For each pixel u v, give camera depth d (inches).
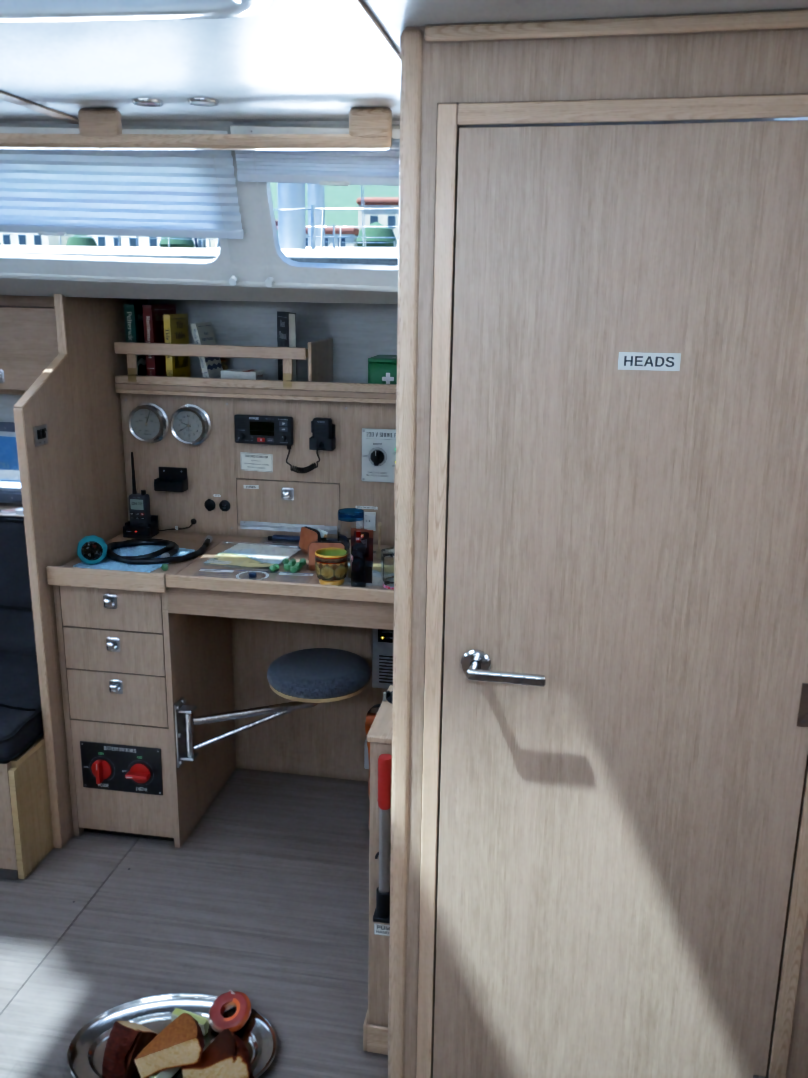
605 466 56.28
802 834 59.97
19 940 92.82
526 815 63.22
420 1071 70.04
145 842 108.92
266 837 110.13
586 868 63.43
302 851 107.51
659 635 58.37
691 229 52.12
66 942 92.56
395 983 68.55
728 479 55.21
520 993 66.89
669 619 58.00
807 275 51.69
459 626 60.58
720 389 54.00
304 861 105.66
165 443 115.25
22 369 109.69
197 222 88.66
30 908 97.48
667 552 56.95
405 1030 69.73
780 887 61.27
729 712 58.85
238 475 114.63
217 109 77.66
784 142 50.26
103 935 93.55
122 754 105.89
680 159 51.33
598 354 54.69
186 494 116.50
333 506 113.44
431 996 68.19
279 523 115.21
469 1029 68.44
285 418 110.89
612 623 58.71
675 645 58.36
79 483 106.48
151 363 113.36
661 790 61.01
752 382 53.60
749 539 55.89
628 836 62.27
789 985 62.85
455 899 65.88
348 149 76.58
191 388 111.58
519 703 61.22
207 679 113.11
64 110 79.85
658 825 61.68
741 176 51.02
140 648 102.06
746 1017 64.14
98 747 106.21
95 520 110.65
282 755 123.94
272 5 48.75
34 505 97.68
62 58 61.38
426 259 55.24
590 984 65.68
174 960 90.21
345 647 118.29
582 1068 67.55
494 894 65.21
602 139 51.75
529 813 63.14
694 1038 65.28
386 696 78.53
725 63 50.00
